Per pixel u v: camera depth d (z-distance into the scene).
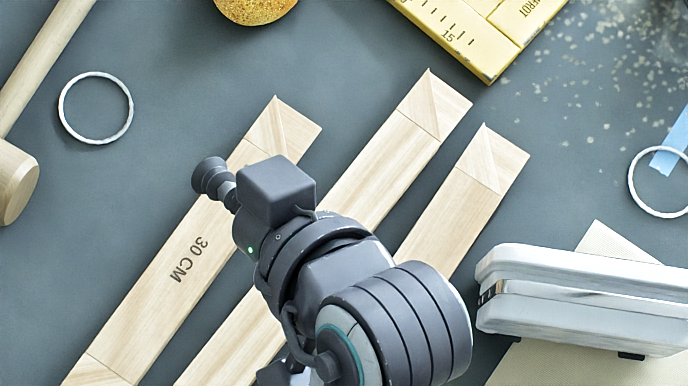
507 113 1.641
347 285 1.084
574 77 1.655
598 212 1.624
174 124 1.614
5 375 1.544
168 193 1.597
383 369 1.039
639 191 1.632
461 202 1.598
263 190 1.114
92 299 1.567
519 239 1.612
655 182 1.636
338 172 1.614
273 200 1.109
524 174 1.628
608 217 1.624
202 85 1.625
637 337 1.494
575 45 1.664
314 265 1.084
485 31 1.645
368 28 1.652
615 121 1.648
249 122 1.620
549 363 1.583
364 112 1.631
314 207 1.131
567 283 1.497
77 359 1.553
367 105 1.633
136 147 1.606
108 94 1.616
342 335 1.045
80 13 1.604
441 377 1.062
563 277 1.494
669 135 1.648
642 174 1.637
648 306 1.466
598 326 1.493
